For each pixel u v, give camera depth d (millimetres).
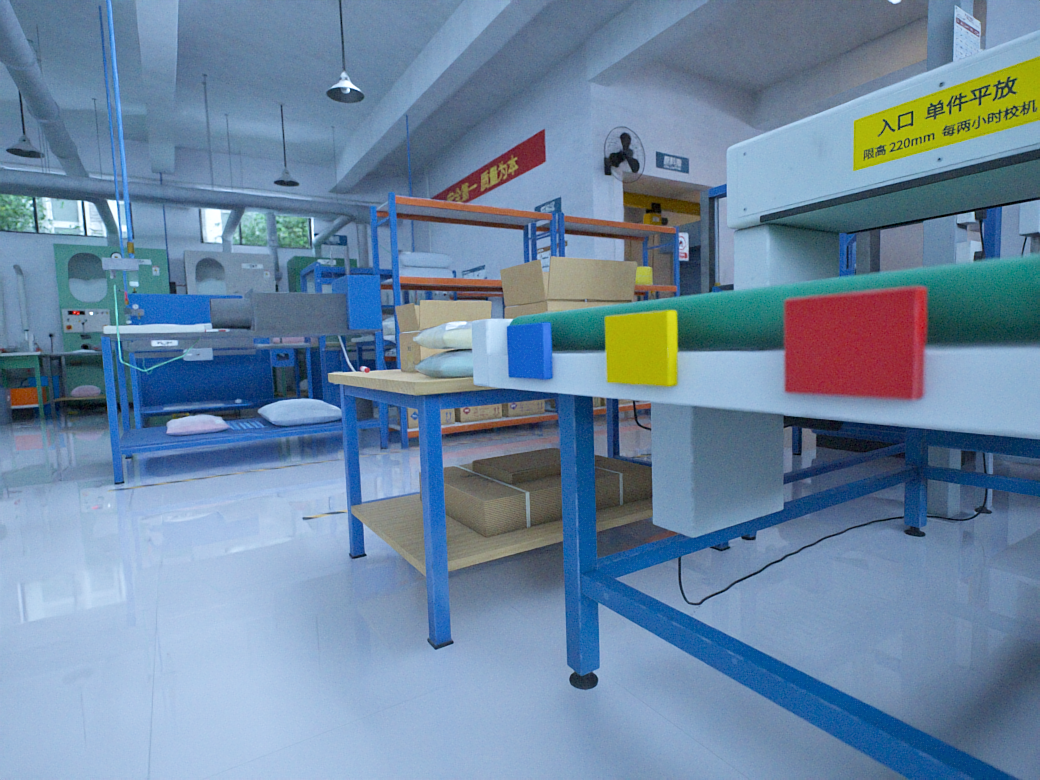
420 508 1782
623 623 1365
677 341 642
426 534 1277
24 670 1252
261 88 7042
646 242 5547
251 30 5776
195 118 7857
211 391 6122
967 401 380
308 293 3643
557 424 4589
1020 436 951
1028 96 892
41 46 5929
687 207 11572
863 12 5852
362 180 10474
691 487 1081
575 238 6660
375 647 1296
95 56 6162
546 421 4993
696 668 1167
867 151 1098
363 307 3769
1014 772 864
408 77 6669
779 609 1406
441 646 1281
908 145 1038
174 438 3355
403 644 1304
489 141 8189
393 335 4492
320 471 3236
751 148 1311
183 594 1624
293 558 1877
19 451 4374
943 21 1930
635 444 3724
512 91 7377
